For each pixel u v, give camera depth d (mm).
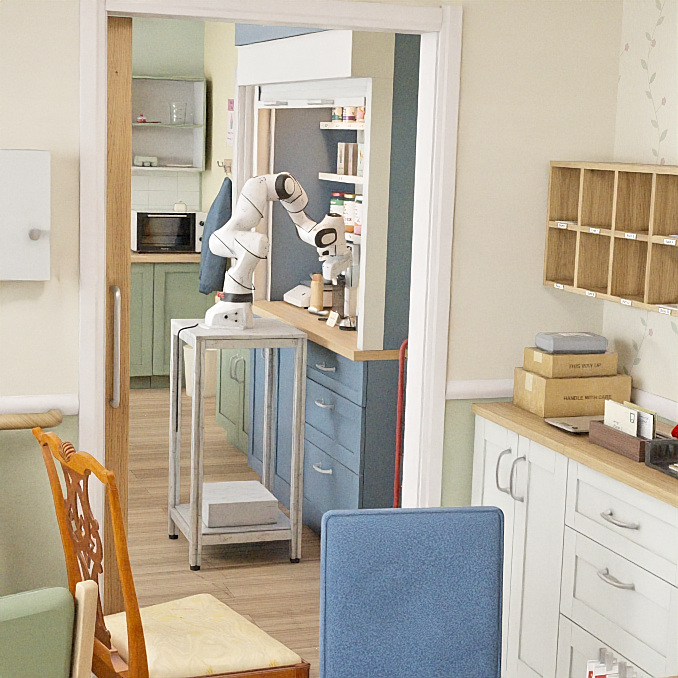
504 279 4353
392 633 3058
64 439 3939
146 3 3813
